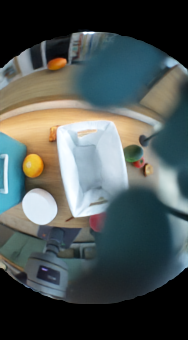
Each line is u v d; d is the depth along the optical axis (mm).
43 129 311
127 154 301
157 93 145
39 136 308
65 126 188
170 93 115
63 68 184
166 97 142
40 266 198
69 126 190
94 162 329
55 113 322
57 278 156
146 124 405
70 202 184
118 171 225
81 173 318
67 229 880
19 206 275
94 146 320
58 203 312
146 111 237
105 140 241
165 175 1530
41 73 166
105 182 300
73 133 221
